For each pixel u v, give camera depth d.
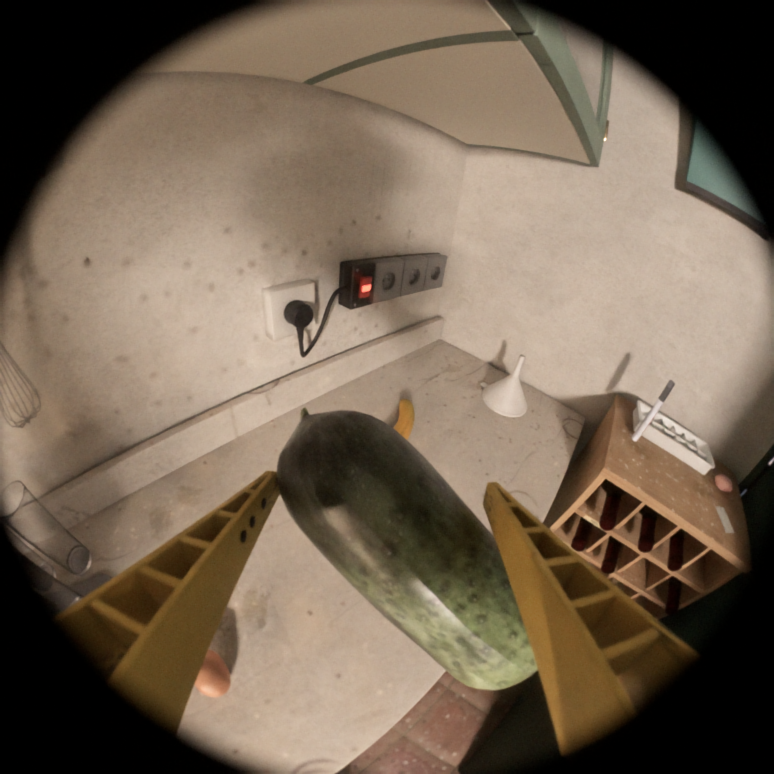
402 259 0.569
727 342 0.338
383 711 0.187
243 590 0.279
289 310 0.425
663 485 0.344
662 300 0.425
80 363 0.238
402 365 0.729
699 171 0.232
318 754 0.135
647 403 0.521
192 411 0.412
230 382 0.449
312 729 0.160
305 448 0.084
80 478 0.263
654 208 0.359
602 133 0.326
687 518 0.286
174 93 0.161
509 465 0.498
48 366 0.200
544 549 0.069
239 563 0.067
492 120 0.338
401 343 0.729
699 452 0.385
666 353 0.455
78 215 0.163
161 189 0.227
